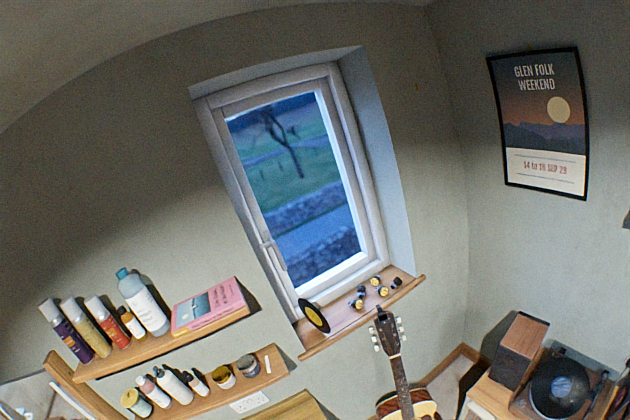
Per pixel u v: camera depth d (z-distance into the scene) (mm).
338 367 945
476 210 1028
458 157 980
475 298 1214
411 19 751
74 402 448
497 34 570
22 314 405
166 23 427
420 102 834
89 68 410
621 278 384
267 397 830
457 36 715
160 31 449
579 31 297
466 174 1007
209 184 613
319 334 906
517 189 785
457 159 979
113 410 562
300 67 807
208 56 538
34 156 389
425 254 1003
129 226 545
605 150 387
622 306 370
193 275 639
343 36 666
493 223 958
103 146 480
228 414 780
